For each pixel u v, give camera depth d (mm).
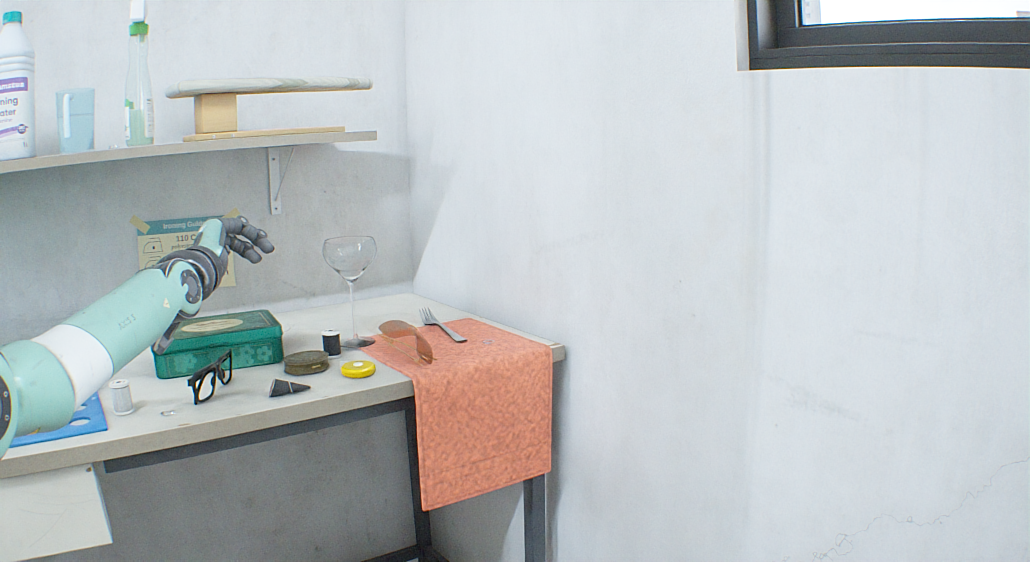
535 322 1307
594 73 1094
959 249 668
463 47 1381
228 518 1477
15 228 1139
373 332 1319
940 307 694
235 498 1483
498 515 1508
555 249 1233
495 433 1151
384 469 1700
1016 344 621
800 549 880
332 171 1520
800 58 823
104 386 1002
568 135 1165
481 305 1447
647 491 1119
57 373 532
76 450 778
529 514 1287
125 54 1218
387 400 1039
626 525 1170
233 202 1402
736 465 963
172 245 1335
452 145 1459
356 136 1268
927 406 717
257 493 1513
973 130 634
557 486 1318
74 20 1142
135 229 1288
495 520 1521
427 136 1537
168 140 1301
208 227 939
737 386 948
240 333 1092
